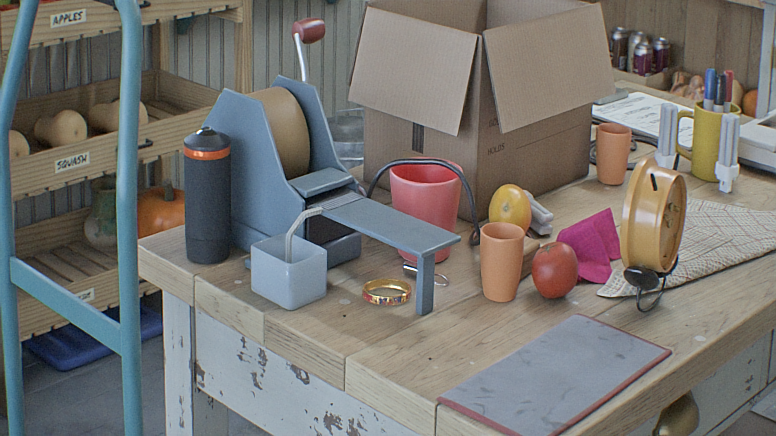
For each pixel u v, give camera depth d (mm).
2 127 1632
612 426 1440
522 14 2196
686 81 4296
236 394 1781
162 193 3840
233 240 1816
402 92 1944
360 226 1654
